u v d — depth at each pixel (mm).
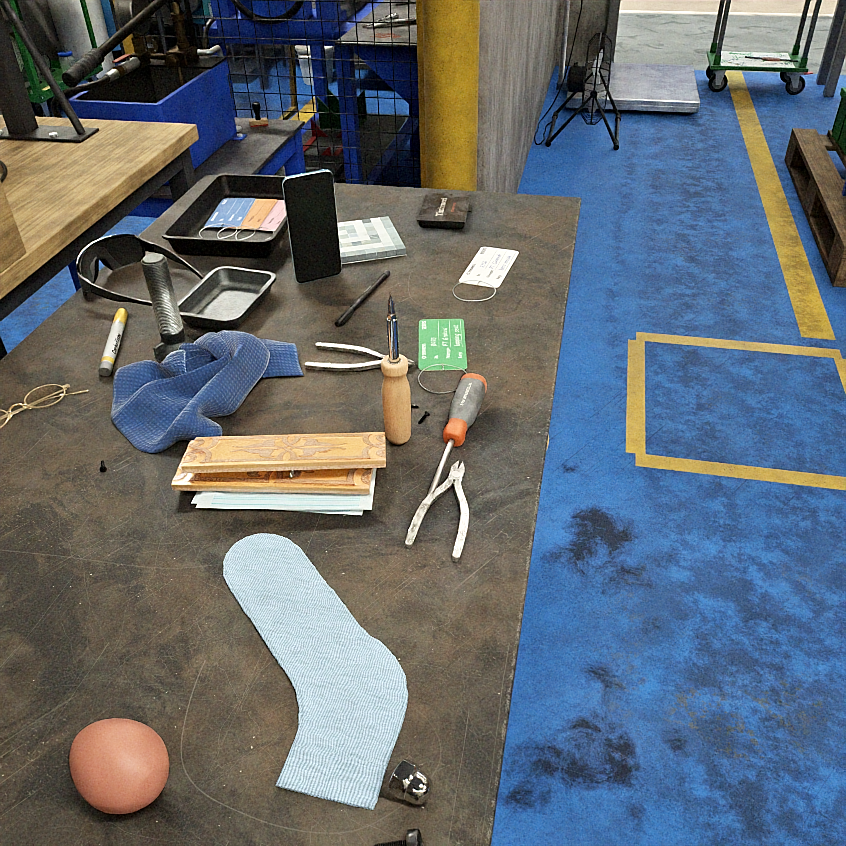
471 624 684
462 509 783
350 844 543
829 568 1757
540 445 867
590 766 1416
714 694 1521
